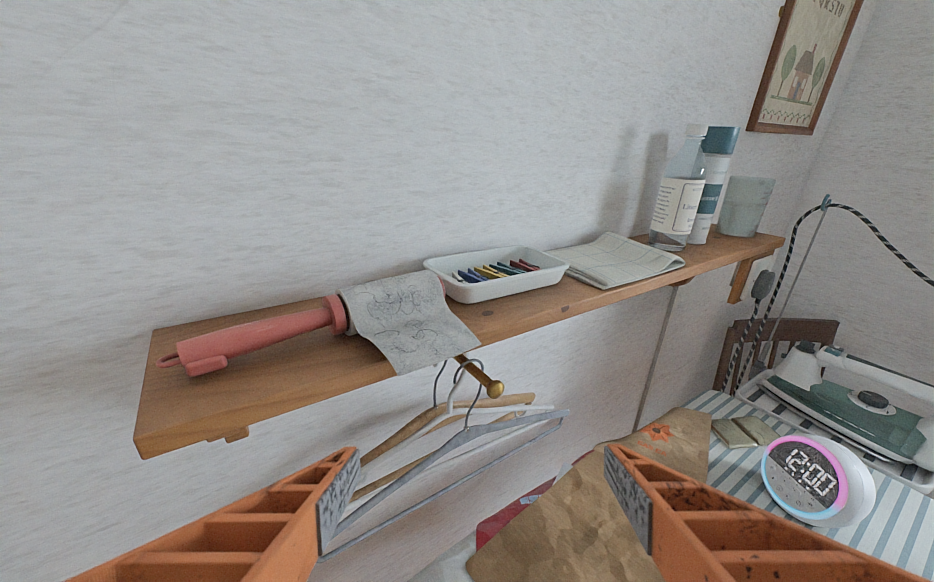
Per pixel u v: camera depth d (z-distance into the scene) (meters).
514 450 0.556
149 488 0.419
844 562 0.067
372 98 0.402
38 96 0.275
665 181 0.648
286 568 0.076
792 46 0.849
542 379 0.783
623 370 0.981
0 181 0.279
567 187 0.617
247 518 0.083
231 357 0.304
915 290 1.085
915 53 1.000
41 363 0.329
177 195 0.340
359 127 0.405
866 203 1.131
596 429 1.020
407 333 0.335
